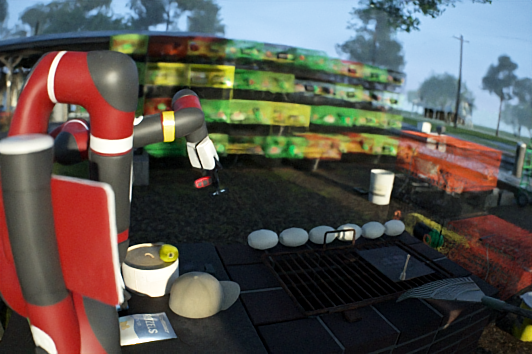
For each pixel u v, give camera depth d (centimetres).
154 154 542.7
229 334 96.4
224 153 514.5
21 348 68.3
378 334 100.3
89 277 38.8
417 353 110.9
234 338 94.8
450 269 145.7
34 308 36.0
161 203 351.2
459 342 123.4
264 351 90.3
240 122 510.4
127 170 63.8
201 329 97.1
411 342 106.4
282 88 592.1
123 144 60.5
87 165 476.7
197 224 307.8
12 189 31.7
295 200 403.5
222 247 155.3
